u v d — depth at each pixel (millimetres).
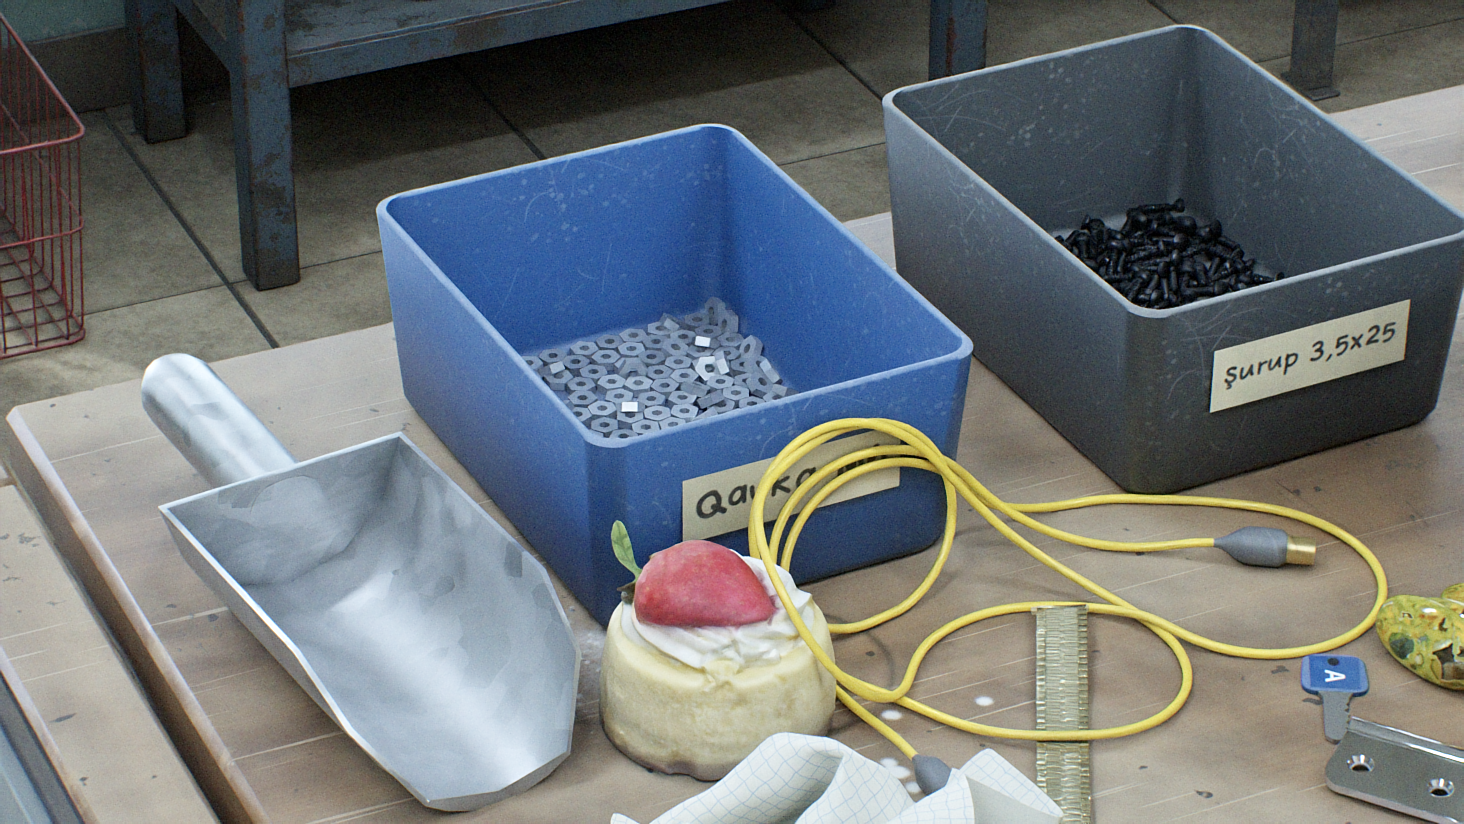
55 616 1439
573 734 1379
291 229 3478
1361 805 1347
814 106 3801
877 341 1496
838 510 1441
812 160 3708
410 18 3453
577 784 1355
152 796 1348
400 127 3760
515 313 1572
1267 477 1521
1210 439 1500
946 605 1447
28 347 3415
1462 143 1752
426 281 1488
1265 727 1385
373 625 1426
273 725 1383
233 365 1587
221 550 1431
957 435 1452
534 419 1424
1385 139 1755
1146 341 1461
